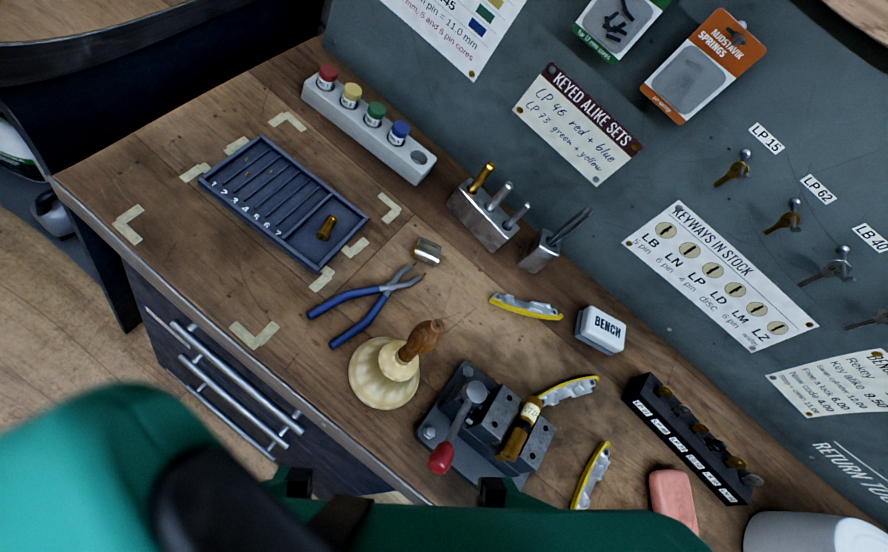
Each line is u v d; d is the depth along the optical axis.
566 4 0.497
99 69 0.566
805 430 0.698
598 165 0.600
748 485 0.629
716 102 0.482
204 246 0.506
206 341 0.675
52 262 1.175
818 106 0.434
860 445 0.665
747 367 0.682
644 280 0.681
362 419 0.494
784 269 0.557
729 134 0.495
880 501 0.719
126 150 0.514
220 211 0.531
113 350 1.150
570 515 0.159
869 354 0.566
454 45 0.596
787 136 0.464
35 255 1.166
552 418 0.590
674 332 0.714
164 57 0.643
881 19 0.377
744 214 0.542
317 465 0.841
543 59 0.550
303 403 0.483
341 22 0.664
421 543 0.135
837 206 0.480
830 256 0.516
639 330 0.723
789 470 0.728
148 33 0.575
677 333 0.712
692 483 0.636
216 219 0.525
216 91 0.599
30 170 1.107
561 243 0.651
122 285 0.992
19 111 0.531
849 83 0.413
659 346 0.726
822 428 0.679
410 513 0.151
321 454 0.760
